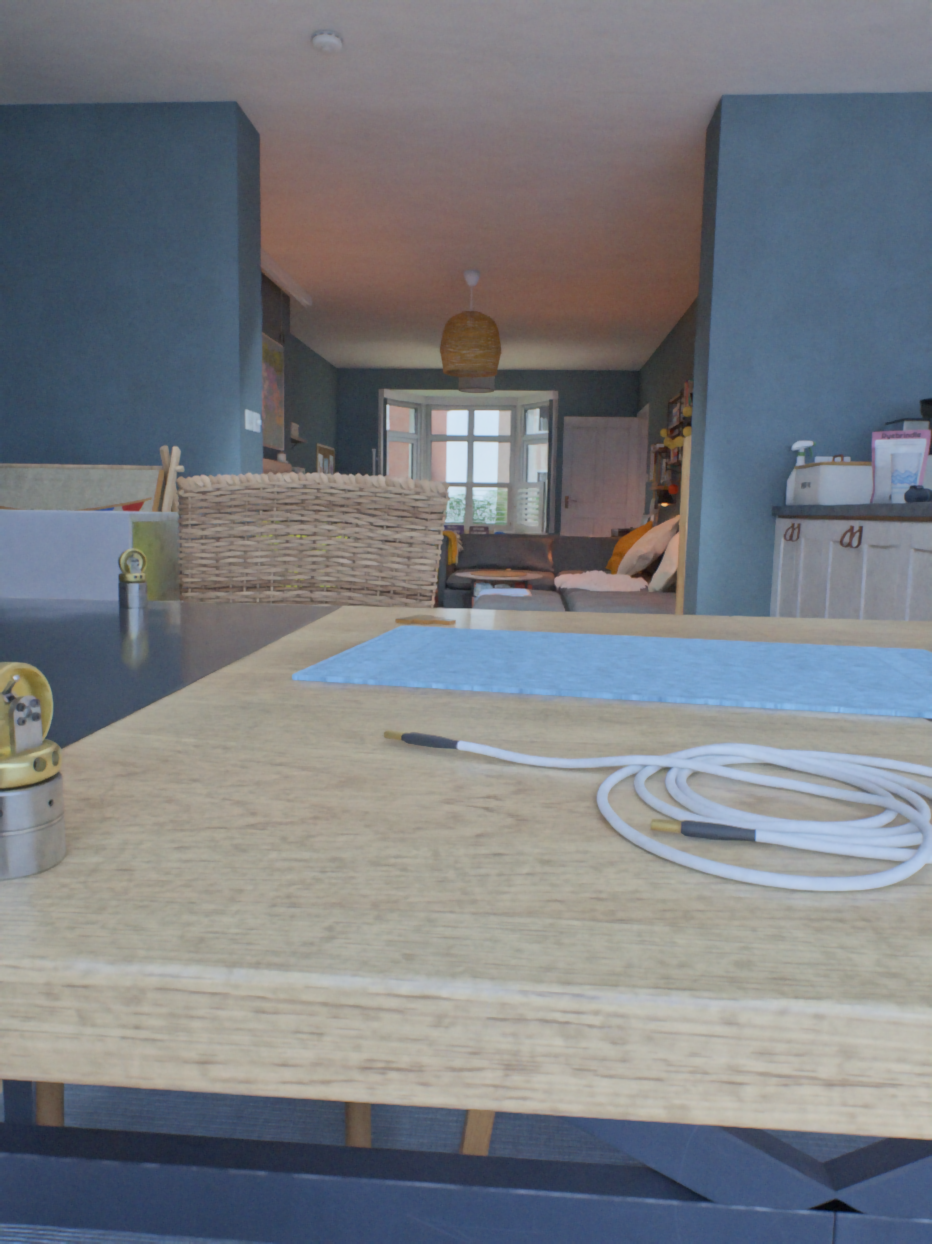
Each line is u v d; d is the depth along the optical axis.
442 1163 0.802
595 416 10.867
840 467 3.324
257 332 4.193
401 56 3.410
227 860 0.340
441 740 0.492
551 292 7.024
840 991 0.254
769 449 3.826
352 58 3.432
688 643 0.912
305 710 0.594
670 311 7.603
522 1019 0.254
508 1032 0.255
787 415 3.804
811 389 3.785
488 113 3.884
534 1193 0.770
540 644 0.886
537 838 0.369
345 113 3.911
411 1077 0.258
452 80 3.593
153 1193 0.797
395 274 6.573
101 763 0.464
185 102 3.829
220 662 0.762
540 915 0.299
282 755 0.485
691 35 3.222
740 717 0.598
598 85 3.612
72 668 0.722
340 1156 0.808
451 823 0.385
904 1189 0.747
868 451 3.798
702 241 4.023
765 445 3.825
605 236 5.578
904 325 3.728
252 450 4.166
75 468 3.493
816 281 3.732
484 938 0.282
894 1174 0.747
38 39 3.335
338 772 0.456
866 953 0.277
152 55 3.438
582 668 0.754
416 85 3.641
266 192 4.911
